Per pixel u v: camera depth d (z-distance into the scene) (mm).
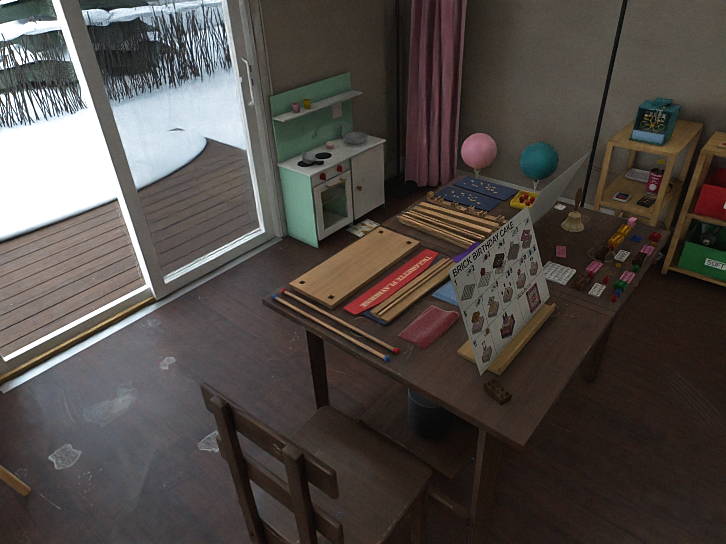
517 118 3499
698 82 2750
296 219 3372
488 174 3841
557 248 1831
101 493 1947
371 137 3560
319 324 1541
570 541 1733
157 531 1815
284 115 3088
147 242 2768
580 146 3307
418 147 3717
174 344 2633
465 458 1745
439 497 1678
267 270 3169
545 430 2110
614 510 1817
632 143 2597
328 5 3152
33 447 2134
